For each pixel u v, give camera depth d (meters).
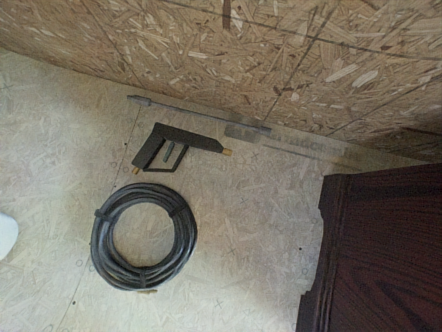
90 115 0.756
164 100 0.768
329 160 0.743
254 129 0.740
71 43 0.591
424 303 0.365
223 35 0.404
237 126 0.757
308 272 0.689
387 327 0.412
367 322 0.448
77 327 0.661
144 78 0.679
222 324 0.664
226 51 0.447
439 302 0.351
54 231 0.698
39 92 0.766
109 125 0.752
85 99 0.765
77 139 0.743
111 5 0.409
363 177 0.559
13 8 0.535
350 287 0.505
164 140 0.727
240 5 0.333
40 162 0.730
